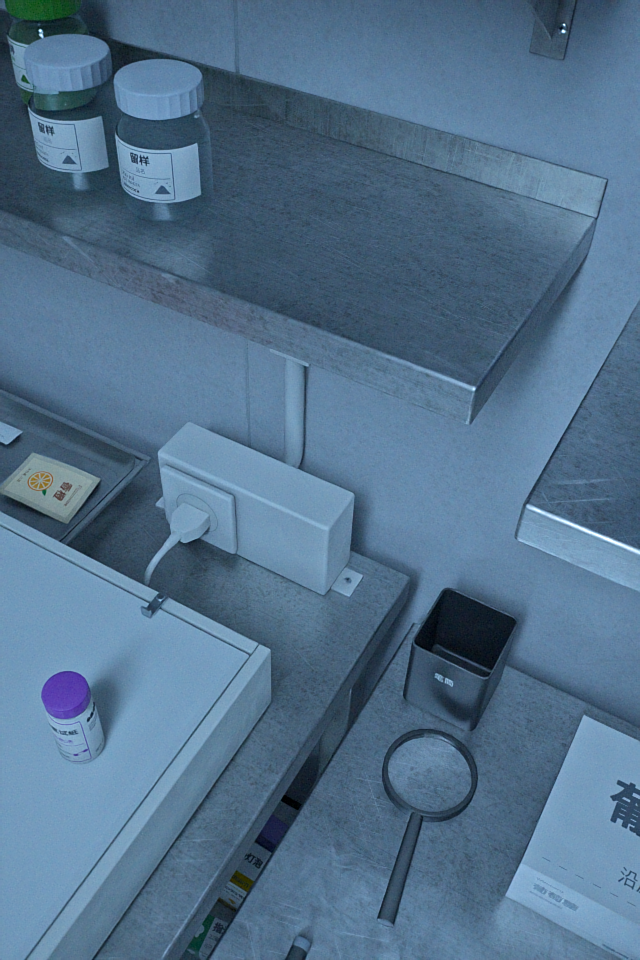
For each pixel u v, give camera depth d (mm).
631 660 951
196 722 746
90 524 1002
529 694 958
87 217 642
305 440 989
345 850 841
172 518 930
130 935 718
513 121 655
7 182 671
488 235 644
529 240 642
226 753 794
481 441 864
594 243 683
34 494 1011
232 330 602
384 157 715
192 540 992
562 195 667
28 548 861
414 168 705
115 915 705
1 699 754
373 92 695
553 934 796
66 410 1187
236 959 774
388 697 950
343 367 574
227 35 726
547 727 933
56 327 1085
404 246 631
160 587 948
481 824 862
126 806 696
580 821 789
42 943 626
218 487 917
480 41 631
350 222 649
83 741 693
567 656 998
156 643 796
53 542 865
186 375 1020
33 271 1040
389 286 598
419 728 927
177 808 737
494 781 891
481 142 674
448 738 908
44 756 721
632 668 957
